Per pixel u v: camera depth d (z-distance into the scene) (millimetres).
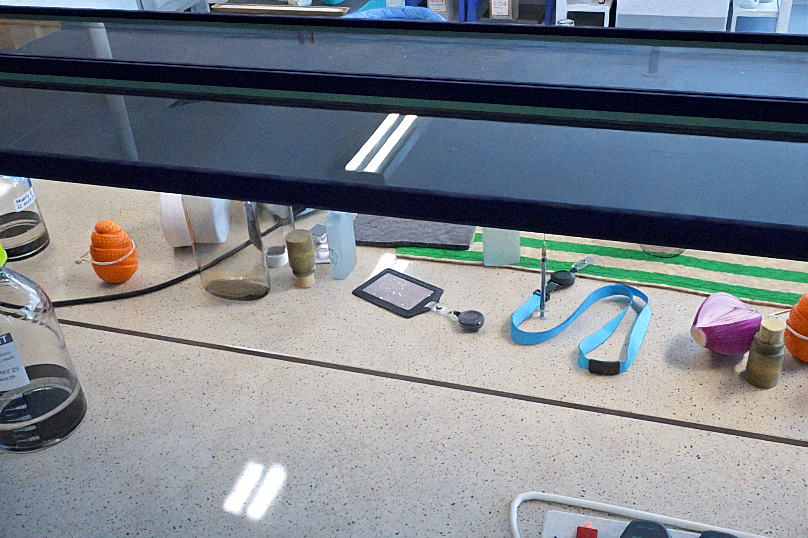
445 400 913
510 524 754
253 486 827
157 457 868
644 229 460
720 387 904
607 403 894
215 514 800
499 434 865
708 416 869
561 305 1045
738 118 567
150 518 801
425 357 976
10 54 739
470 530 766
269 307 1080
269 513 797
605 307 1036
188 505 811
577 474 814
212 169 537
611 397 901
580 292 1065
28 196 1189
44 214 1330
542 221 477
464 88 617
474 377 942
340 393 933
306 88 658
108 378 980
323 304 1078
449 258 1143
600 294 1041
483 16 4906
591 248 1142
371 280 1112
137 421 915
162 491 828
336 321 1046
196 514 802
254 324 1051
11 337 811
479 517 778
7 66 738
